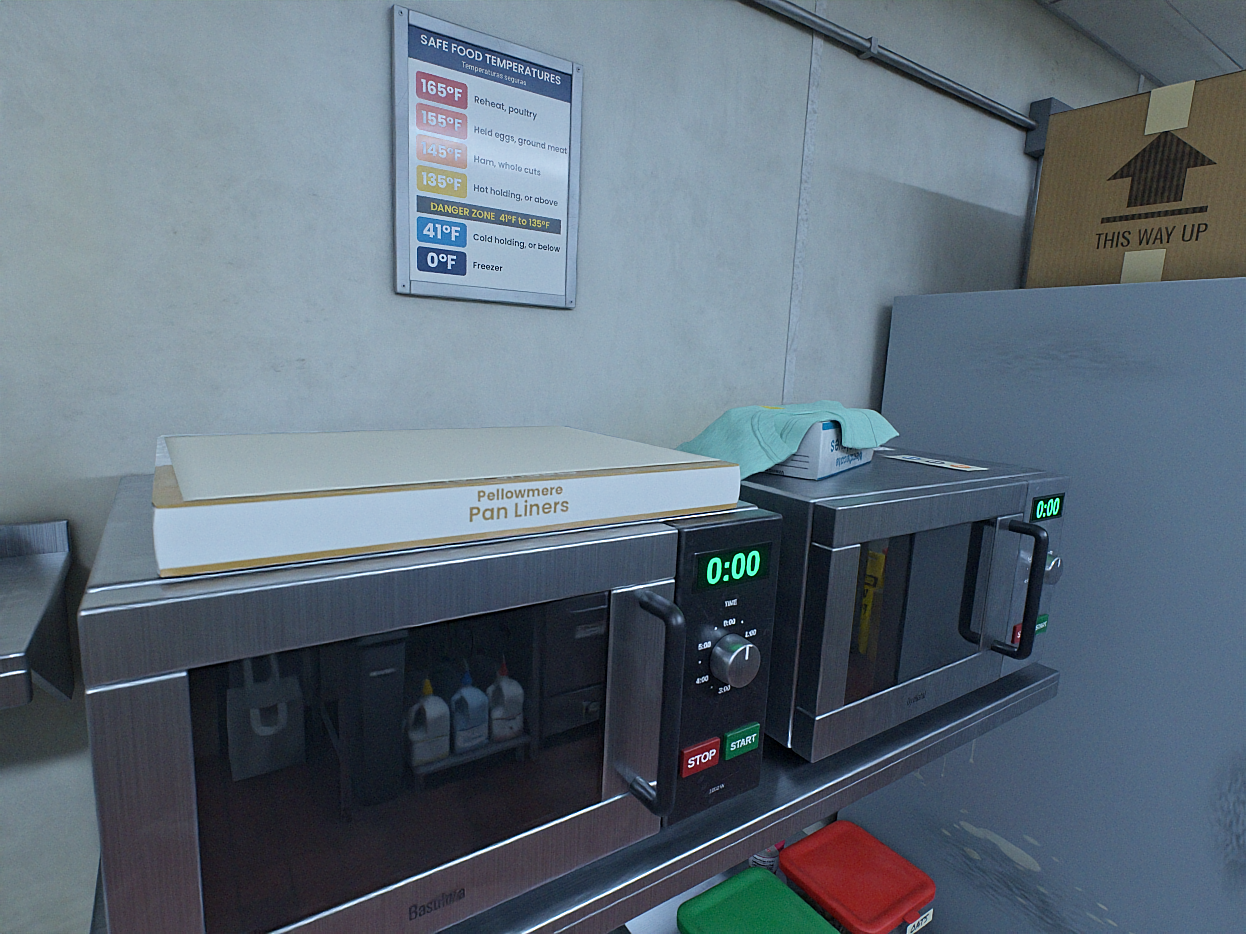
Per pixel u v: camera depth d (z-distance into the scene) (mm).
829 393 1235
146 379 660
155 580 353
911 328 1213
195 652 342
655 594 498
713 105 986
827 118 1119
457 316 823
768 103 1043
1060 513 879
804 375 1190
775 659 693
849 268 1210
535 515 469
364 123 731
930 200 1310
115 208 626
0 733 641
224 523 362
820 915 1006
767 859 1183
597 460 555
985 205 1418
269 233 698
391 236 766
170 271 657
